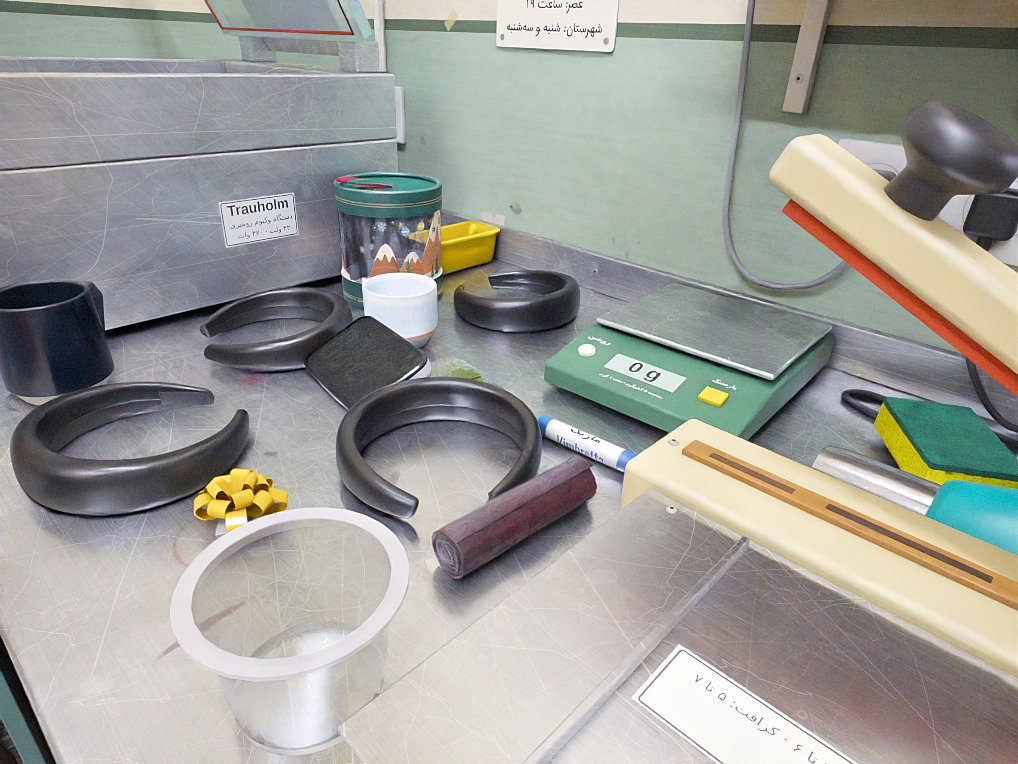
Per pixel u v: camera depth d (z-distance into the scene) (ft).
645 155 2.507
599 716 0.798
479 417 1.782
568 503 1.419
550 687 0.831
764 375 1.789
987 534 1.184
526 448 1.543
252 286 2.495
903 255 0.879
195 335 2.266
